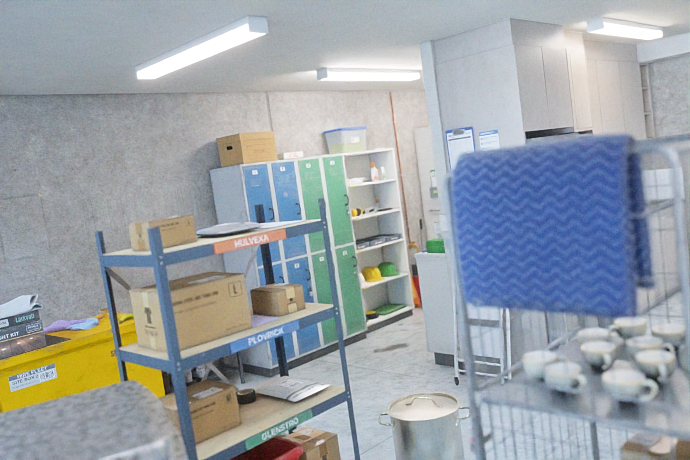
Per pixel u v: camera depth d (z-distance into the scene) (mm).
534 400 1873
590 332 2239
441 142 4613
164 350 2629
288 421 2859
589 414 1727
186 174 5376
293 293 3064
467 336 1940
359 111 6880
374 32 4021
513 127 4215
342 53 4589
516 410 4032
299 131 6273
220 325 2747
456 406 3303
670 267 6114
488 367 4668
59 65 3724
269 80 5360
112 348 3905
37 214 4527
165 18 3044
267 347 5356
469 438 3729
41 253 4538
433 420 3209
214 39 3421
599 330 2226
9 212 4399
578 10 4219
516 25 4180
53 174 4613
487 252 1749
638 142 2241
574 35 5024
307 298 5681
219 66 4435
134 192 5045
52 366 3654
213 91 5539
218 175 5446
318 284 5778
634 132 6140
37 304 3683
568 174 1560
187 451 2511
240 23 3248
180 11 2961
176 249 2517
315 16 3406
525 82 4211
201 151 5485
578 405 1795
